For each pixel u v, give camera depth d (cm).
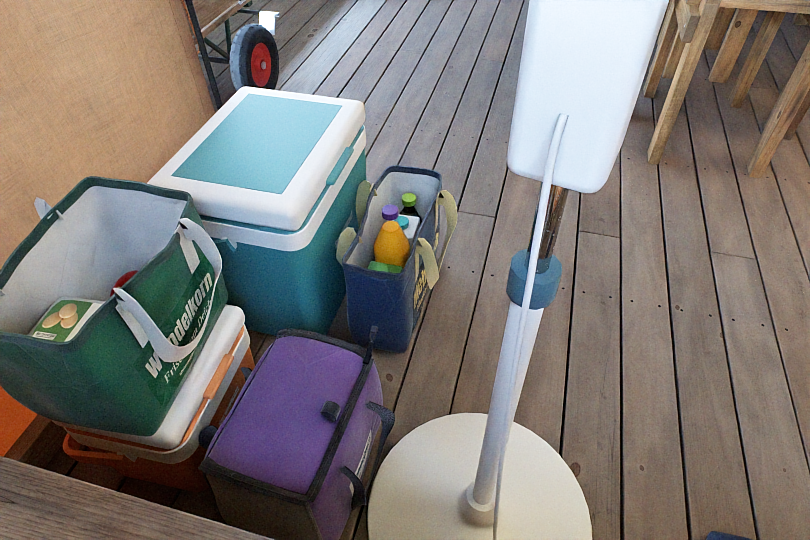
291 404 81.9
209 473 75.3
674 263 134.8
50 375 65.6
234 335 94.5
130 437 80.7
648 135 174.8
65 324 73.0
